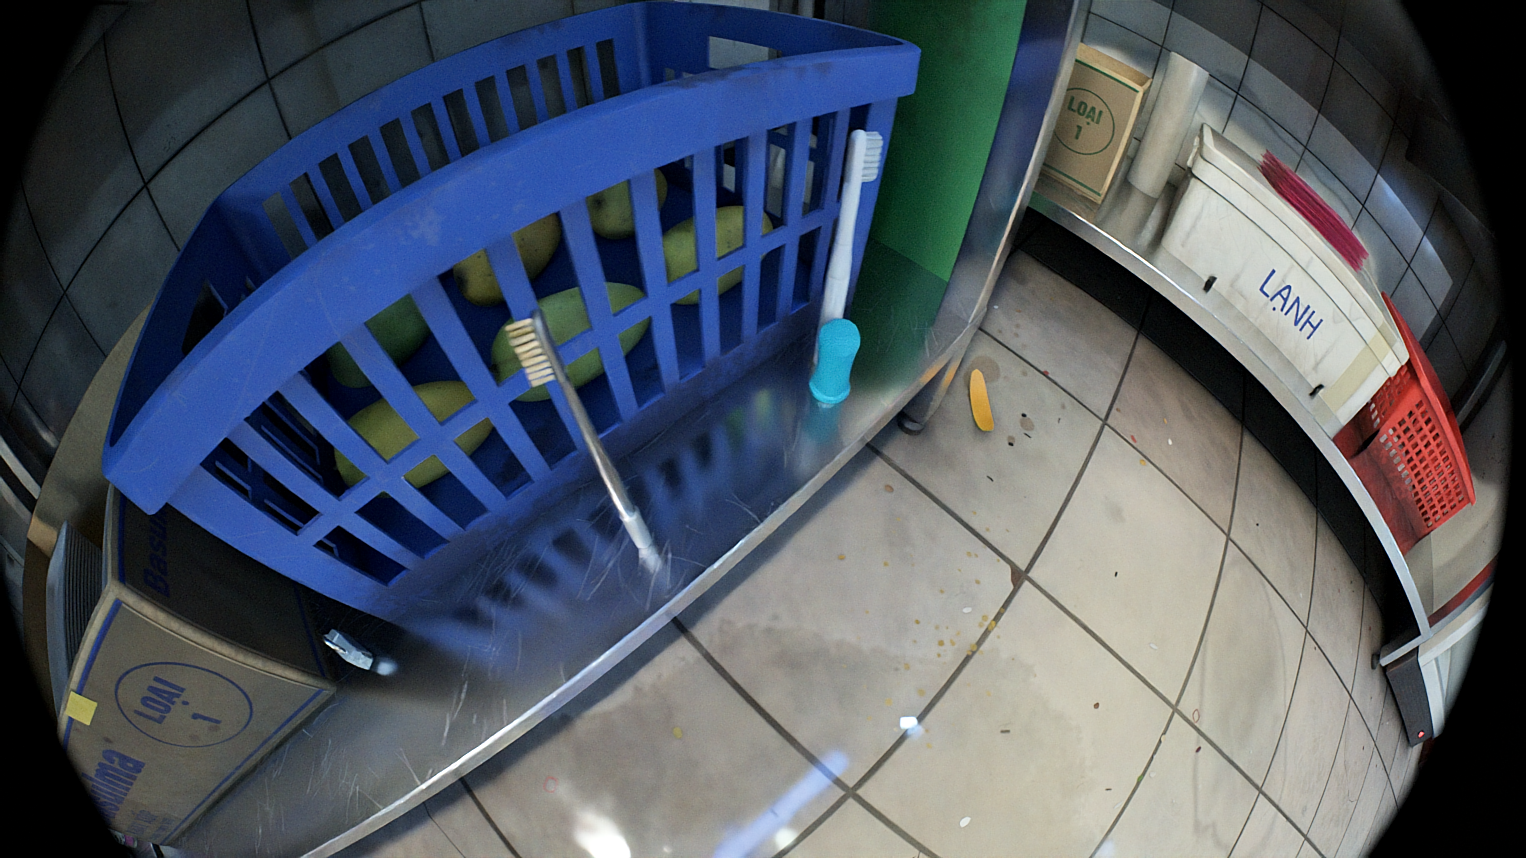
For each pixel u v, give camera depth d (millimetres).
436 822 287
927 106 398
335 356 302
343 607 245
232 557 172
